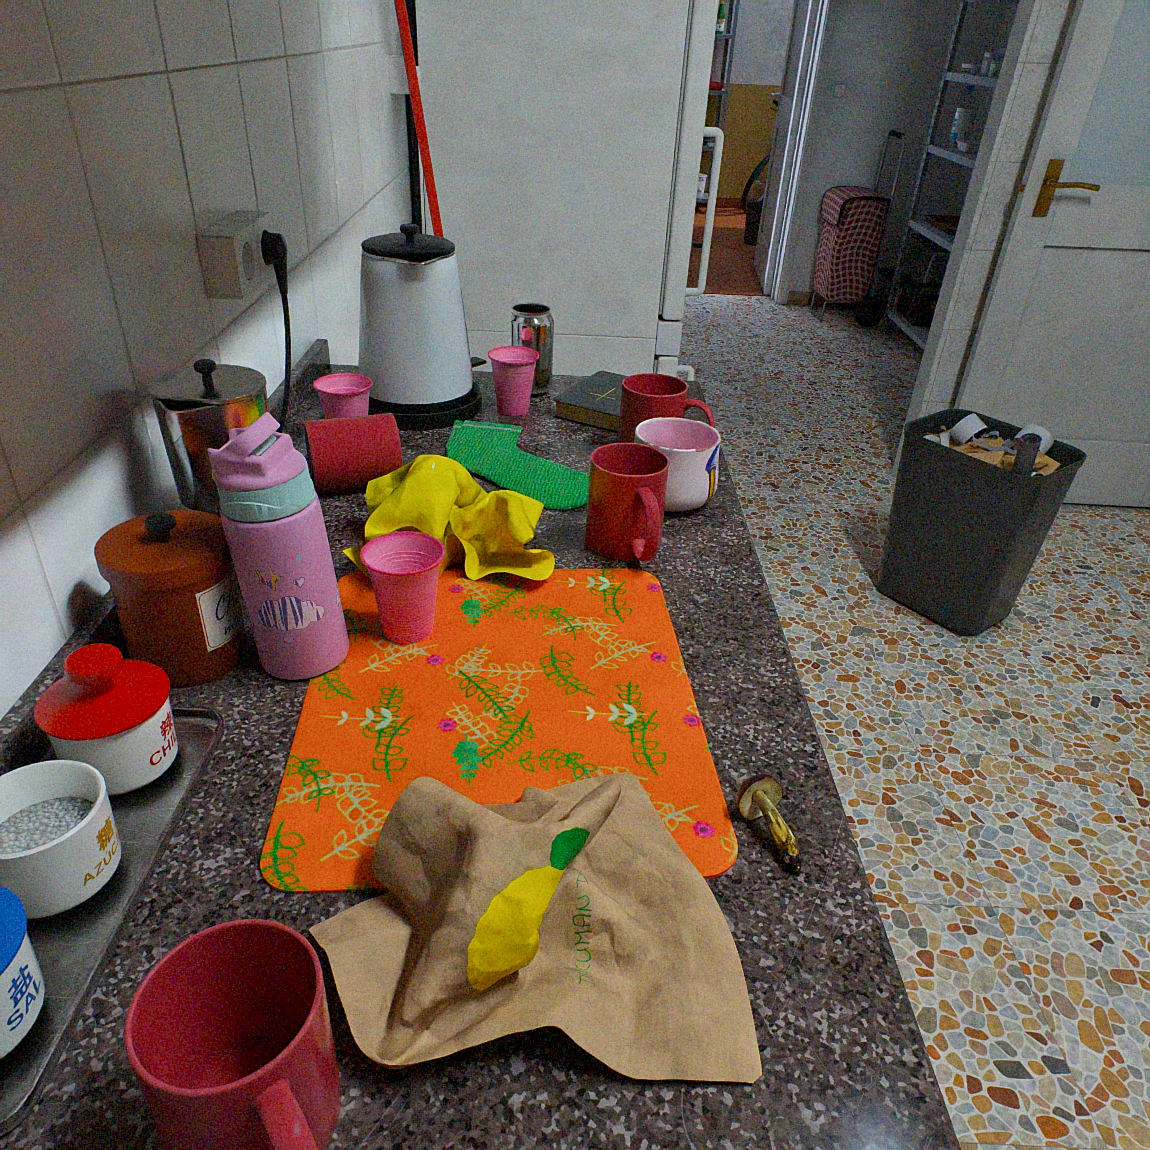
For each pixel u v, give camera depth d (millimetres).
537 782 634
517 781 634
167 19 838
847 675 2227
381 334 1125
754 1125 447
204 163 929
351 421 979
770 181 5651
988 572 2265
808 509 2994
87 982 482
